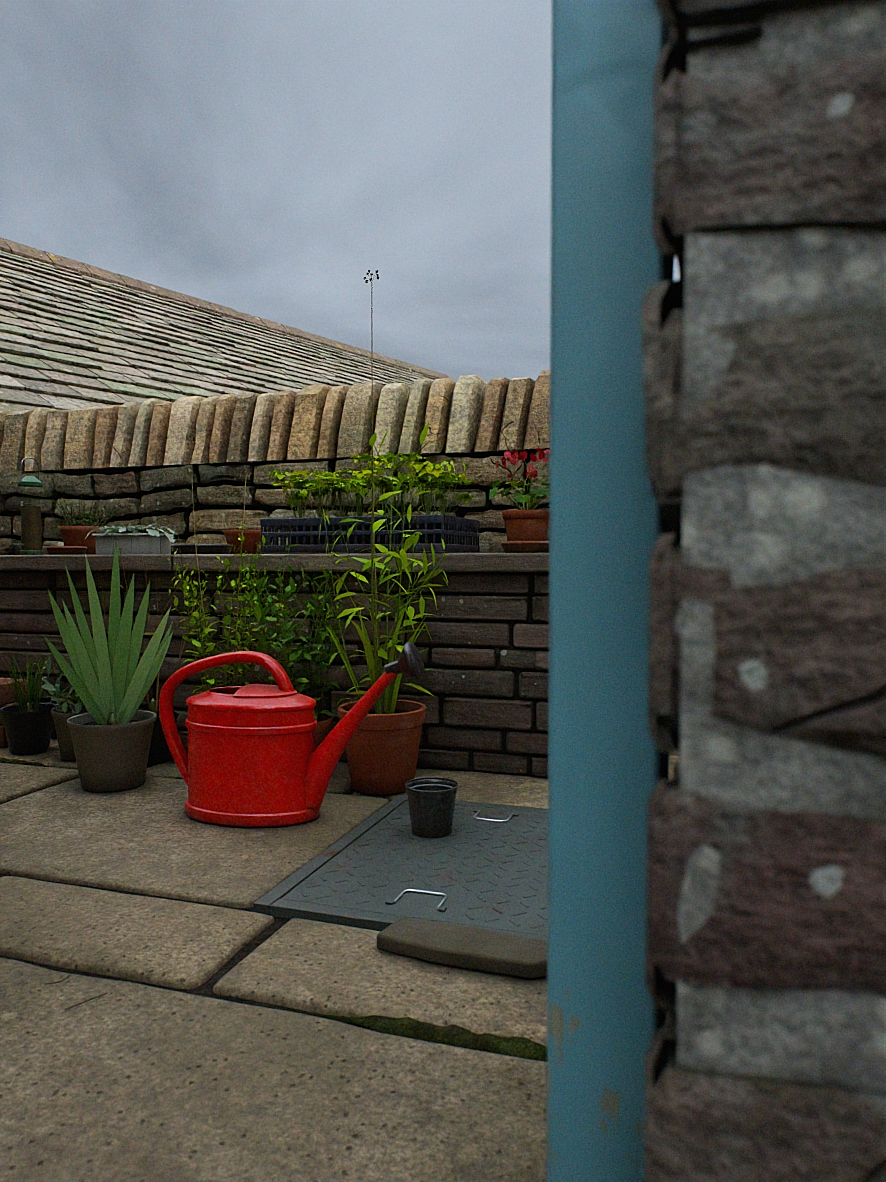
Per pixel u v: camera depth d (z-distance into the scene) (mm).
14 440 3154
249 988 1093
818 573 279
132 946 1209
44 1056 942
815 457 277
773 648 285
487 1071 912
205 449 2904
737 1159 297
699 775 295
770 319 281
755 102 281
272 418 2855
